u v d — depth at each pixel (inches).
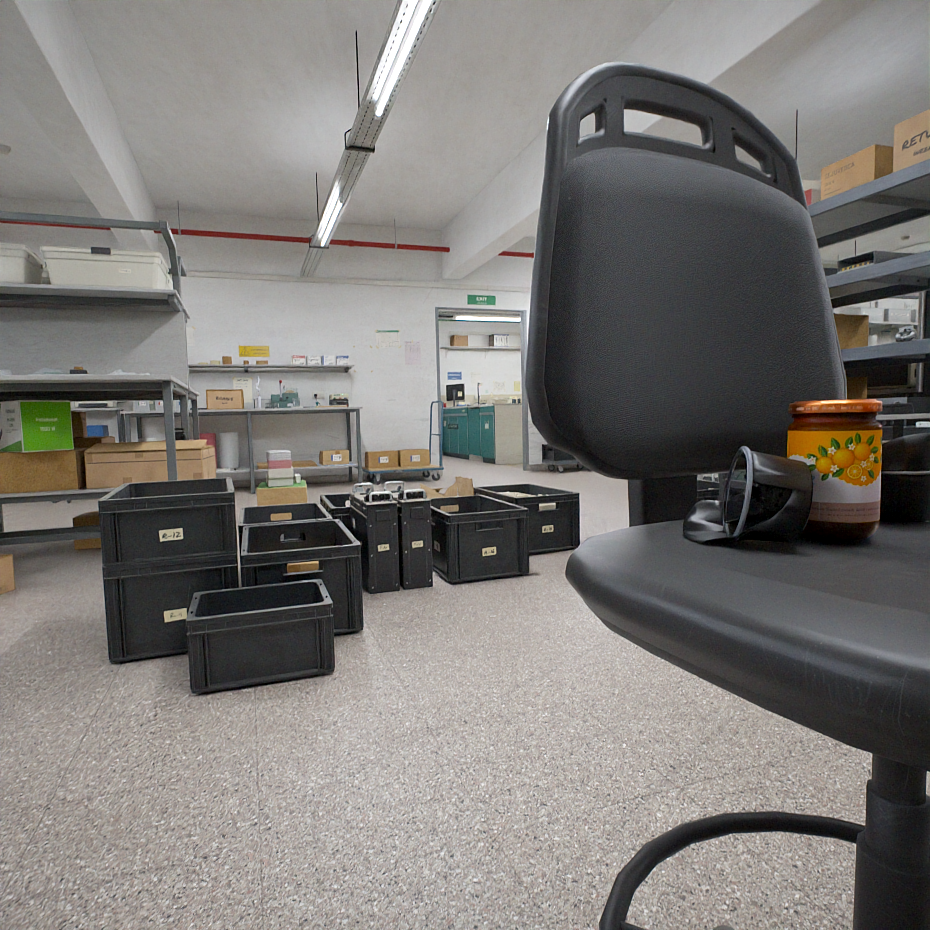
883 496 22.45
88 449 128.50
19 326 134.59
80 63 141.89
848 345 133.20
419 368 306.42
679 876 39.36
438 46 154.18
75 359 138.46
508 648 78.70
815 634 12.32
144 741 57.91
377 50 155.18
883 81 176.31
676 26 138.82
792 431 20.51
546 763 52.52
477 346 473.96
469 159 222.35
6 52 113.43
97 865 41.71
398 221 290.16
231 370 278.01
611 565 18.27
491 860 41.22
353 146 148.40
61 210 252.71
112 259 127.03
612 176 23.27
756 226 26.53
